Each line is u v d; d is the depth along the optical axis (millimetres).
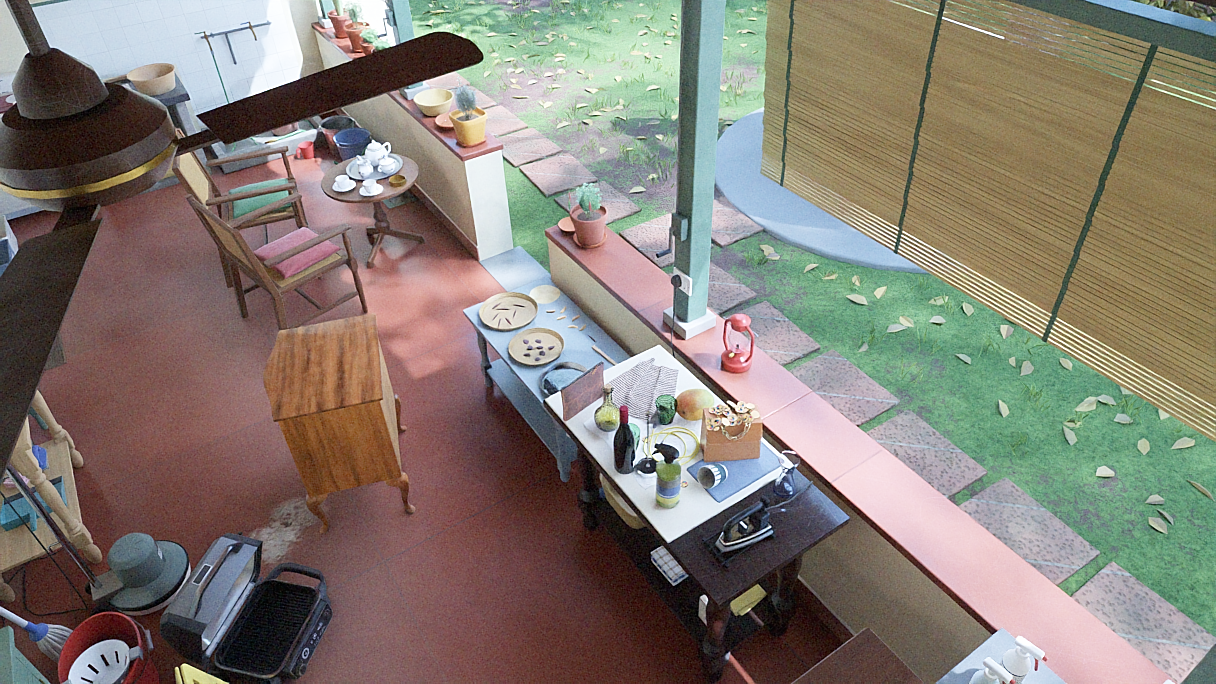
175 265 5431
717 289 5013
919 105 2349
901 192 2572
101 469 4042
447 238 5597
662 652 3219
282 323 4541
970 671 2290
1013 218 2247
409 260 5401
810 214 5591
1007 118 2131
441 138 5072
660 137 6678
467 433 4168
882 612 2932
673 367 3341
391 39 7278
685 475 2897
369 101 6225
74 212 961
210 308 5051
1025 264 2289
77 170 931
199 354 4710
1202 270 1867
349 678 3168
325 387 3355
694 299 3432
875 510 2780
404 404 4345
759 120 6763
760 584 3219
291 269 4564
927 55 2255
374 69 1257
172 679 3182
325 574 3538
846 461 2953
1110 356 2181
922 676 2869
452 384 4456
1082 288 2159
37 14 5741
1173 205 1860
